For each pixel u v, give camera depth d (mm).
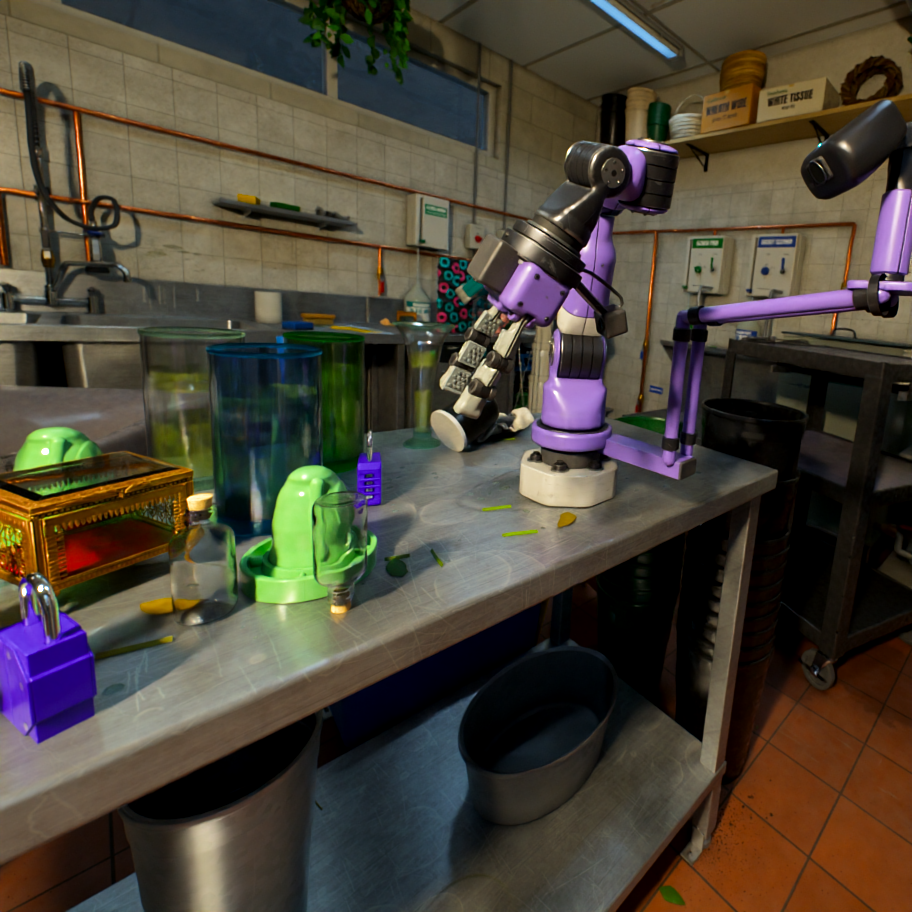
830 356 1475
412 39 2852
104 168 2052
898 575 2214
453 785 933
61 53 1918
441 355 2667
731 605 956
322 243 2685
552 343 679
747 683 1129
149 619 384
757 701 1177
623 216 3844
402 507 621
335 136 2645
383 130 2820
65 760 271
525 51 3197
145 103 2107
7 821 251
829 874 1022
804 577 1836
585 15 2734
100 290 2096
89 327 1684
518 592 487
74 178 1996
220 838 551
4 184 1871
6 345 1584
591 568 566
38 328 1600
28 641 280
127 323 2088
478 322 407
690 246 3291
